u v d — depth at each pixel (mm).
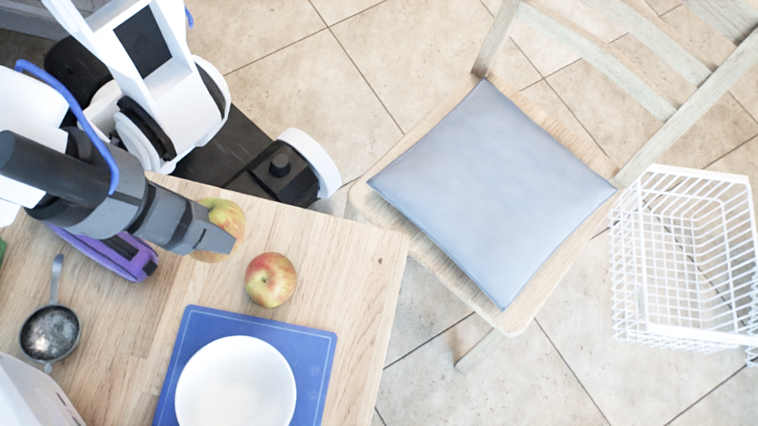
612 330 1822
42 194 604
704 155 2050
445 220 1340
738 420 1750
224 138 1783
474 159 1378
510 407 1727
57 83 592
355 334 1016
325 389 977
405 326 1791
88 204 606
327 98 2045
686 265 1908
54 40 2061
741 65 1127
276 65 2079
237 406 954
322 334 1007
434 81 2092
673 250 1921
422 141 1418
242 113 1816
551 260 1404
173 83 1217
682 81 2150
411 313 1805
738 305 1872
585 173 1405
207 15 2134
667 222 1956
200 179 1734
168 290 1024
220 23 2126
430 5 2204
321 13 2164
